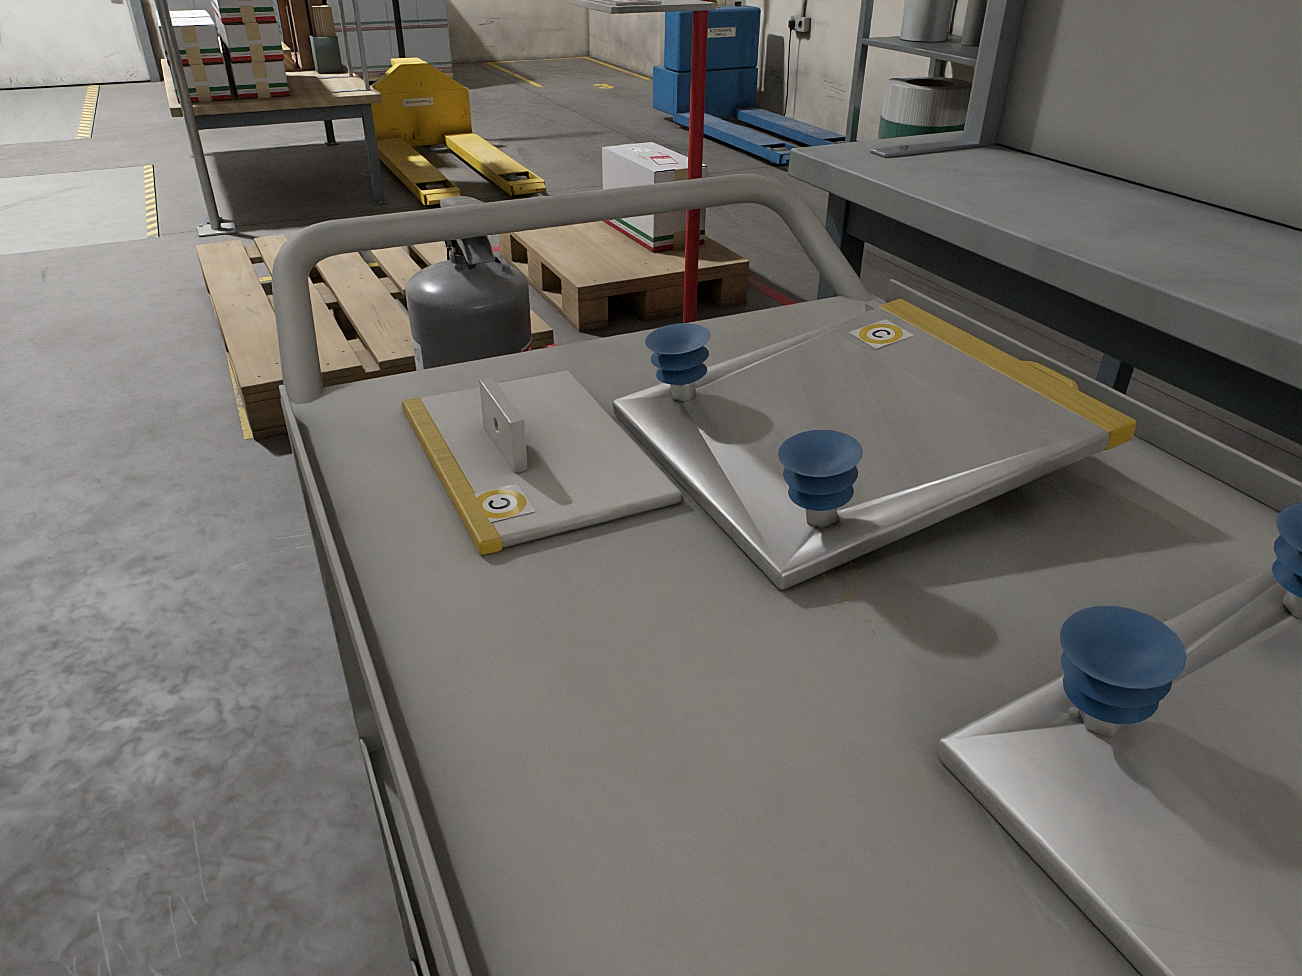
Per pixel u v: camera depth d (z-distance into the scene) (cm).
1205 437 53.1
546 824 32.8
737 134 490.3
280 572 181.5
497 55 767.7
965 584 44.6
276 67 365.4
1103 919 29.0
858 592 44.0
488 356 146.3
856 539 44.6
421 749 35.7
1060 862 30.3
